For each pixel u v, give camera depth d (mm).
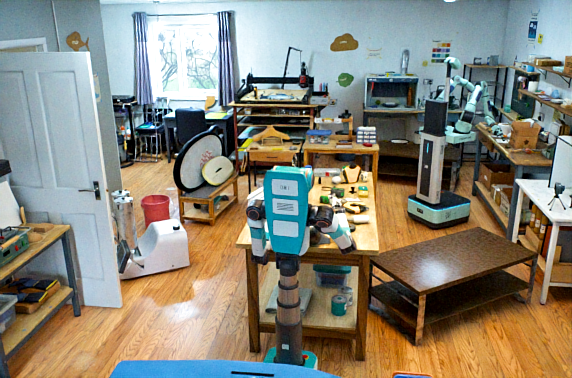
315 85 8112
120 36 8301
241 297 4219
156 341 3667
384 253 3968
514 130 5043
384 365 3384
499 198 5526
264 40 7997
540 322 3824
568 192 4292
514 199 4809
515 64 6607
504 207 5345
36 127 3667
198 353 3530
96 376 3320
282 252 2814
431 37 7637
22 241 3316
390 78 7348
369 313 3970
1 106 3656
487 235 4258
